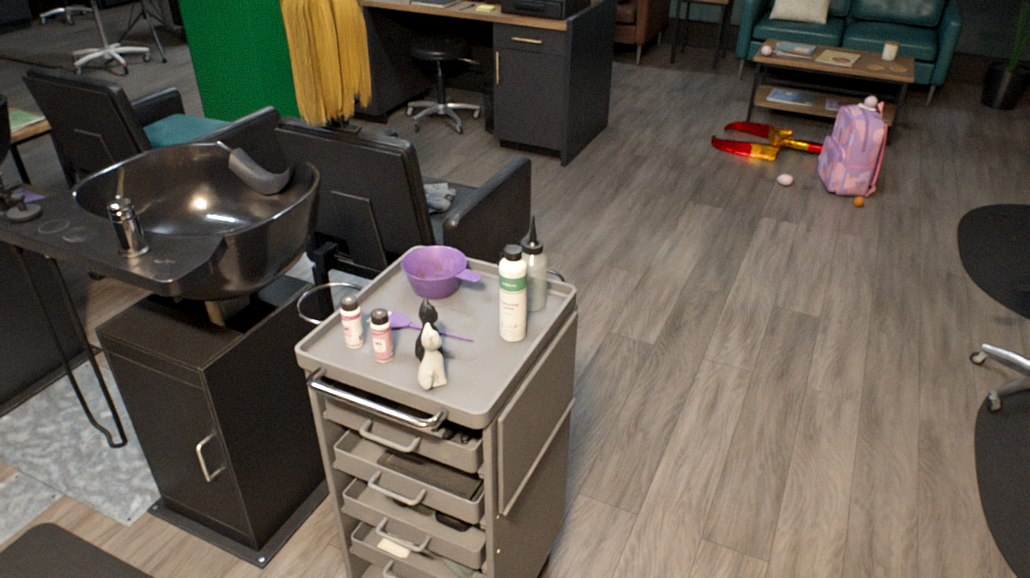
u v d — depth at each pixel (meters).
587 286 2.981
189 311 1.895
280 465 1.876
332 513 2.003
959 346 2.669
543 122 3.924
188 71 5.379
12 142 2.934
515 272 1.232
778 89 4.723
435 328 1.243
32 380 2.407
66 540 1.906
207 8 3.846
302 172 1.731
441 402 1.143
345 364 1.256
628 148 4.215
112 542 1.911
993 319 2.816
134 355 1.634
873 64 4.269
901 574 1.857
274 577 1.832
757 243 3.297
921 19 4.994
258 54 3.888
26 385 2.392
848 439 2.263
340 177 2.118
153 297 1.777
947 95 5.120
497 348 1.299
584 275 3.052
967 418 2.346
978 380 2.507
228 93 4.094
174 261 1.339
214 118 4.239
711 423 2.318
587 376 2.506
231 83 4.047
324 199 2.223
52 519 1.969
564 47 3.659
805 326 2.764
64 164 3.182
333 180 2.142
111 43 6.023
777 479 2.124
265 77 3.977
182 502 1.930
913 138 4.412
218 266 1.465
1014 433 2.281
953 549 1.921
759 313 2.833
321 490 2.056
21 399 2.353
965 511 2.028
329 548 1.907
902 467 2.166
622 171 3.943
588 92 4.032
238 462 1.719
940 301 2.918
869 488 2.097
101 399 2.372
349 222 2.234
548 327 1.312
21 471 2.111
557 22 3.618
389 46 4.324
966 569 1.870
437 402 1.146
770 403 2.400
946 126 4.596
